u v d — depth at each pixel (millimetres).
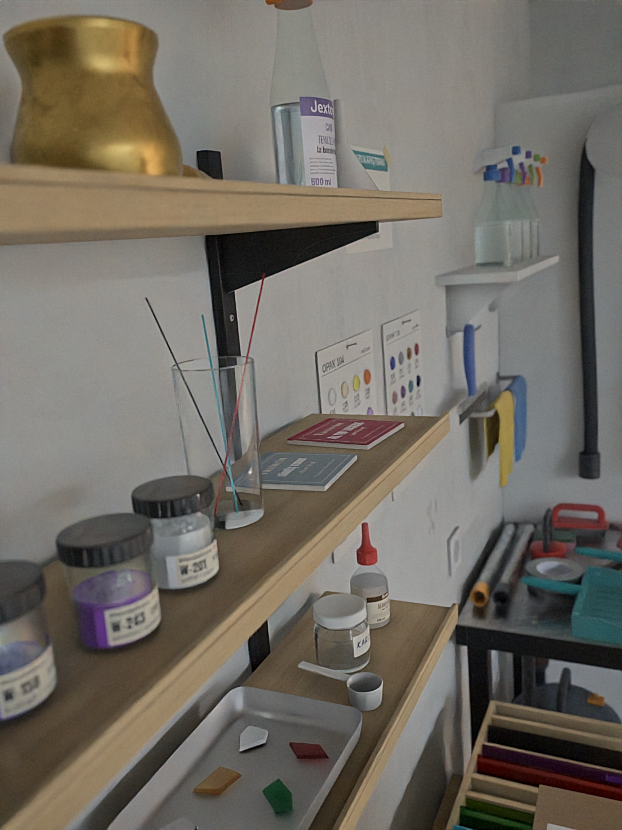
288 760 686
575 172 1923
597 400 2004
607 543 1995
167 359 699
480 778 1363
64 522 583
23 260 541
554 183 1949
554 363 2053
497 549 1929
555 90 2403
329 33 1012
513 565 1832
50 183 303
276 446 812
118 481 640
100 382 616
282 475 691
